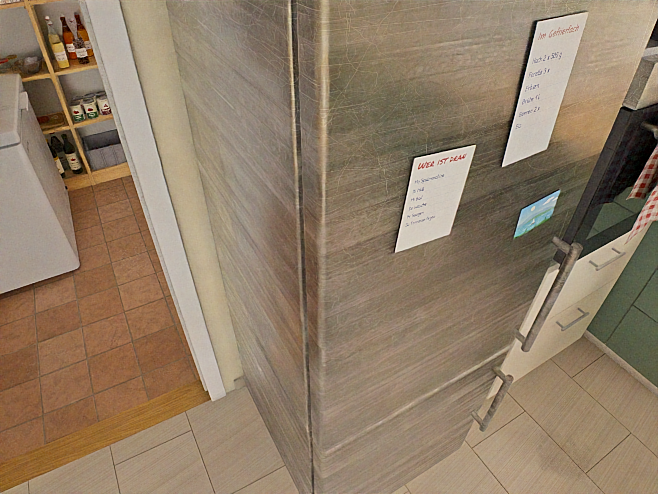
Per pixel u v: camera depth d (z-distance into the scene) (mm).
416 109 473
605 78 630
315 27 368
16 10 2409
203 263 1320
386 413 961
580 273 1348
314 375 745
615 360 1894
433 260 677
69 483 1481
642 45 631
